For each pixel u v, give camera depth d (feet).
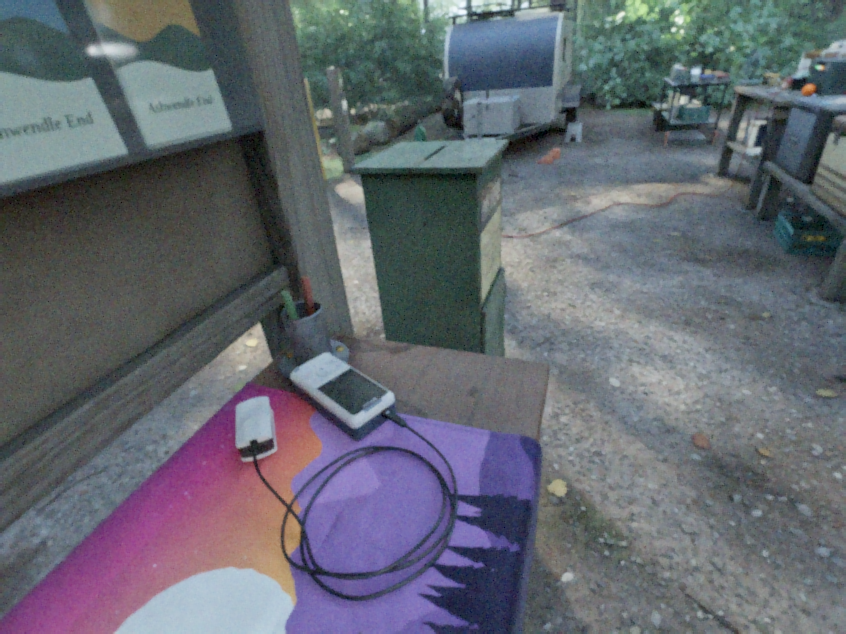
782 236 9.364
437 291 2.833
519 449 1.312
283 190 1.710
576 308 7.840
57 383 1.136
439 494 1.211
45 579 1.079
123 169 1.238
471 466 1.284
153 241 1.348
